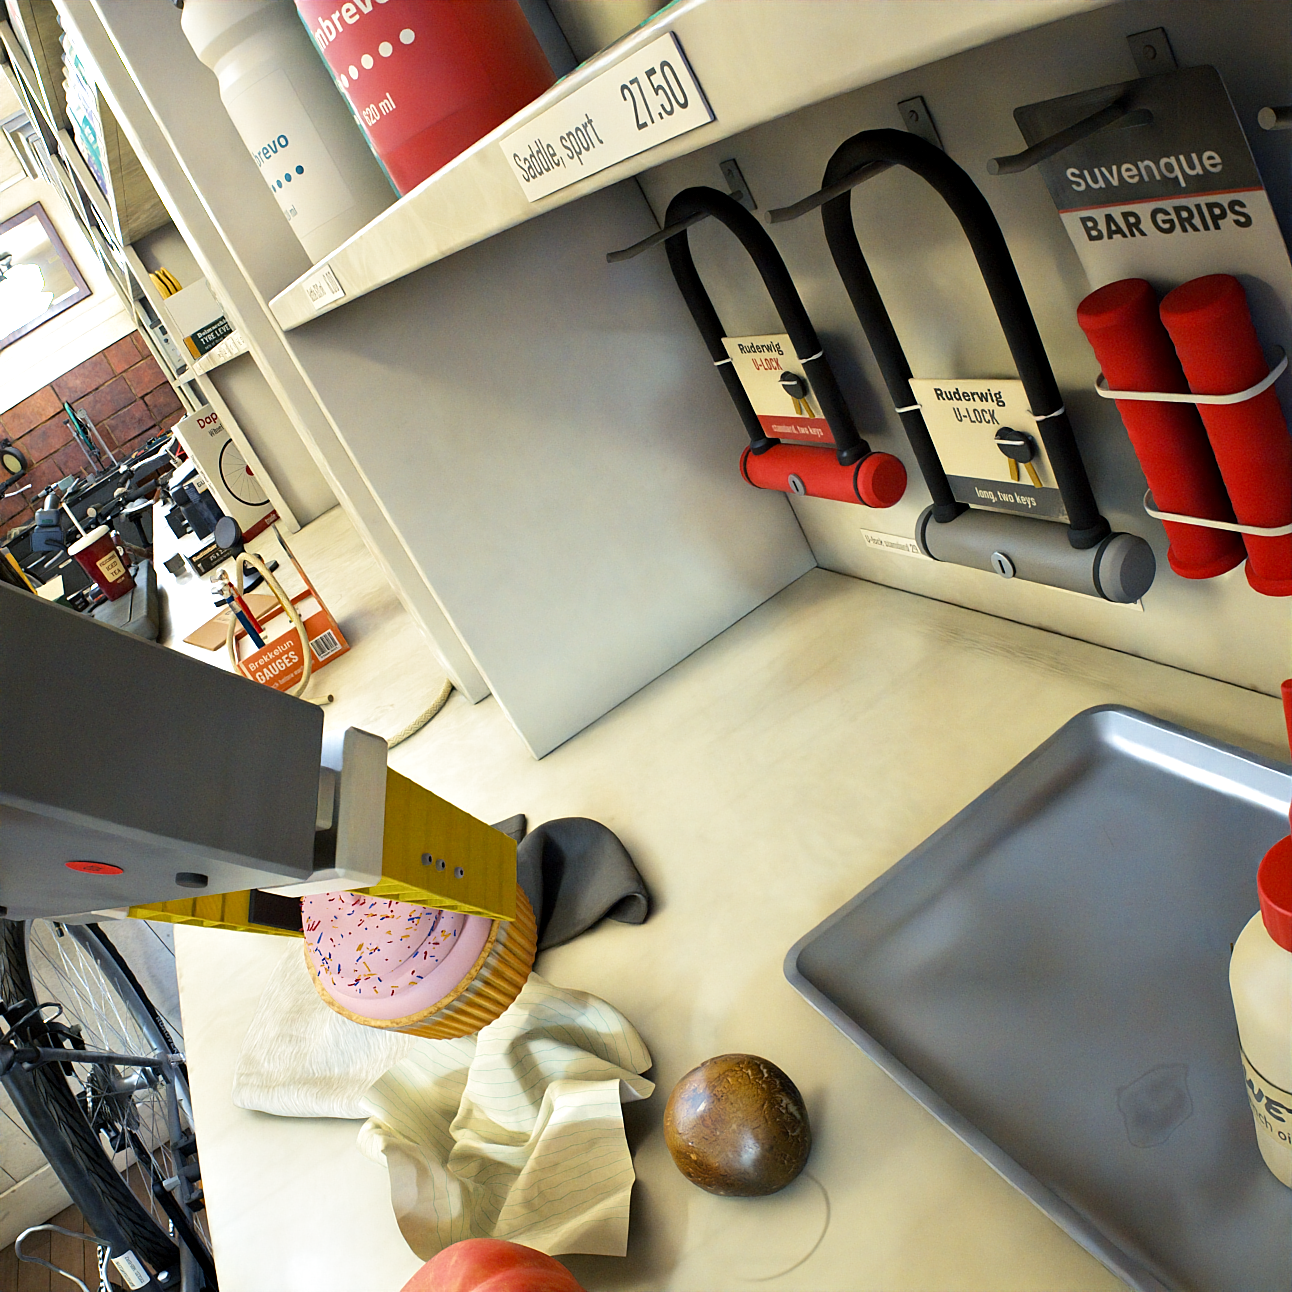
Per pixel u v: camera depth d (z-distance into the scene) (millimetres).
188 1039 697
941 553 610
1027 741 570
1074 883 465
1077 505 500
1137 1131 349
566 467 776
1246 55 327
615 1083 438
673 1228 411
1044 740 564
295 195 561
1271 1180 306
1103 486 535
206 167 637
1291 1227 289
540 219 731
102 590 2069
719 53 149
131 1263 1137
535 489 770
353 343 699
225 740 188
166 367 4052
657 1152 450
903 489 651
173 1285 1207
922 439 582
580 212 741
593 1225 407
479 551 763
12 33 1675
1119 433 503
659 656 836
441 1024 283
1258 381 361
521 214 246
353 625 1350
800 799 624
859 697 686
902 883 502
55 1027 1240
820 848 578
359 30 351
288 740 200
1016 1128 375
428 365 722
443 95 358
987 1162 352
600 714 826
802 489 706
